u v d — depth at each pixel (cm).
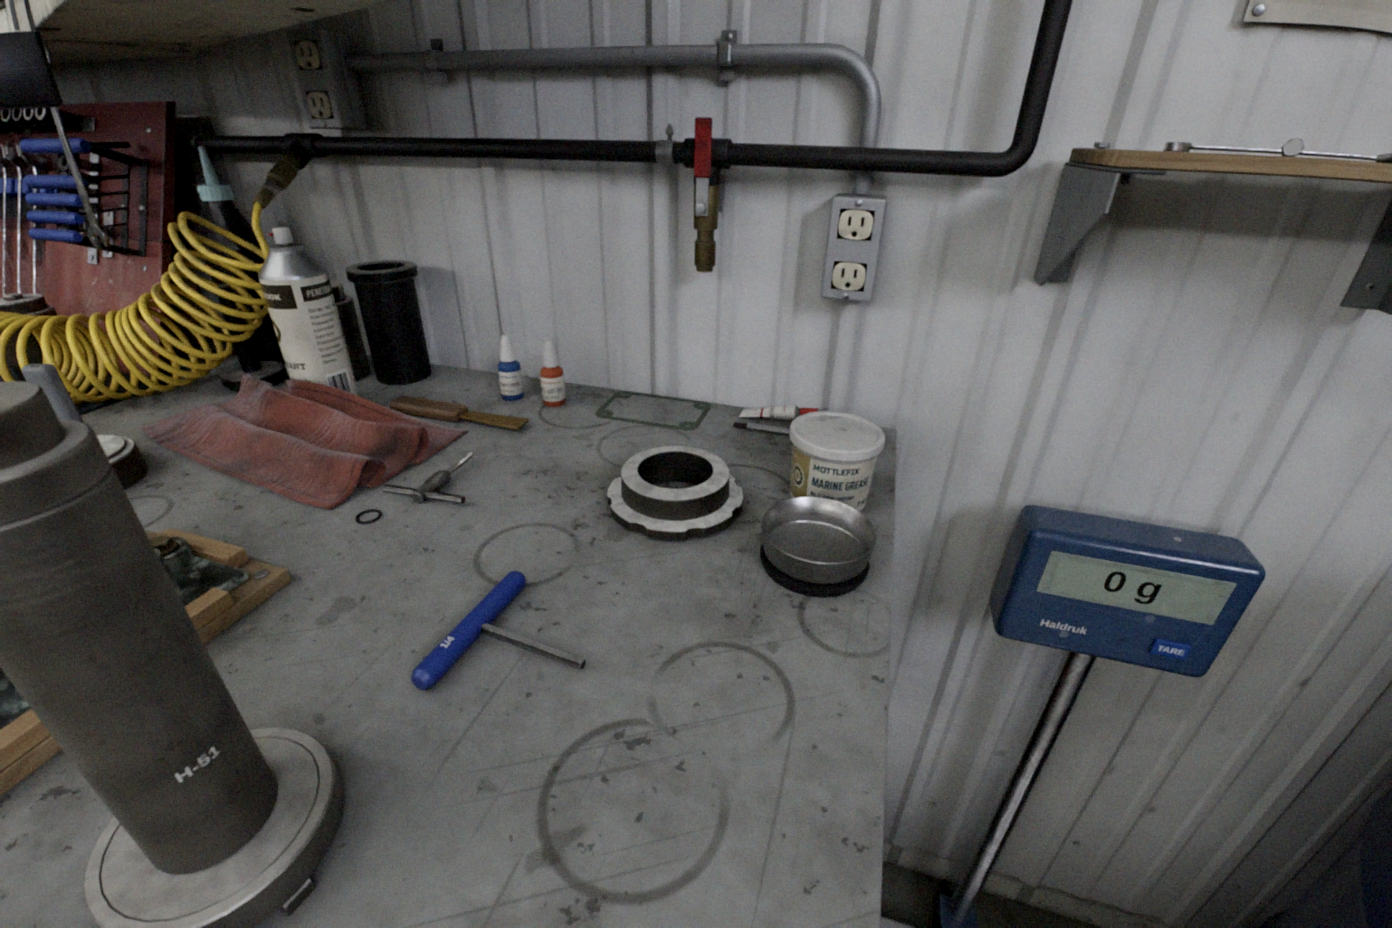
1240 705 76.4
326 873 27.2
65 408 56.8
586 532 51.3
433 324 87.3
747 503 55.9
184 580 41.7
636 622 42.1
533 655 39.2
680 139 65.8
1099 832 93.7
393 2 68.1
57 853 27.4
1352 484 61.0
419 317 79.0
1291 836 83.3
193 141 79.0
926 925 102.8
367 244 83.7
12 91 51.0
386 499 55.2
